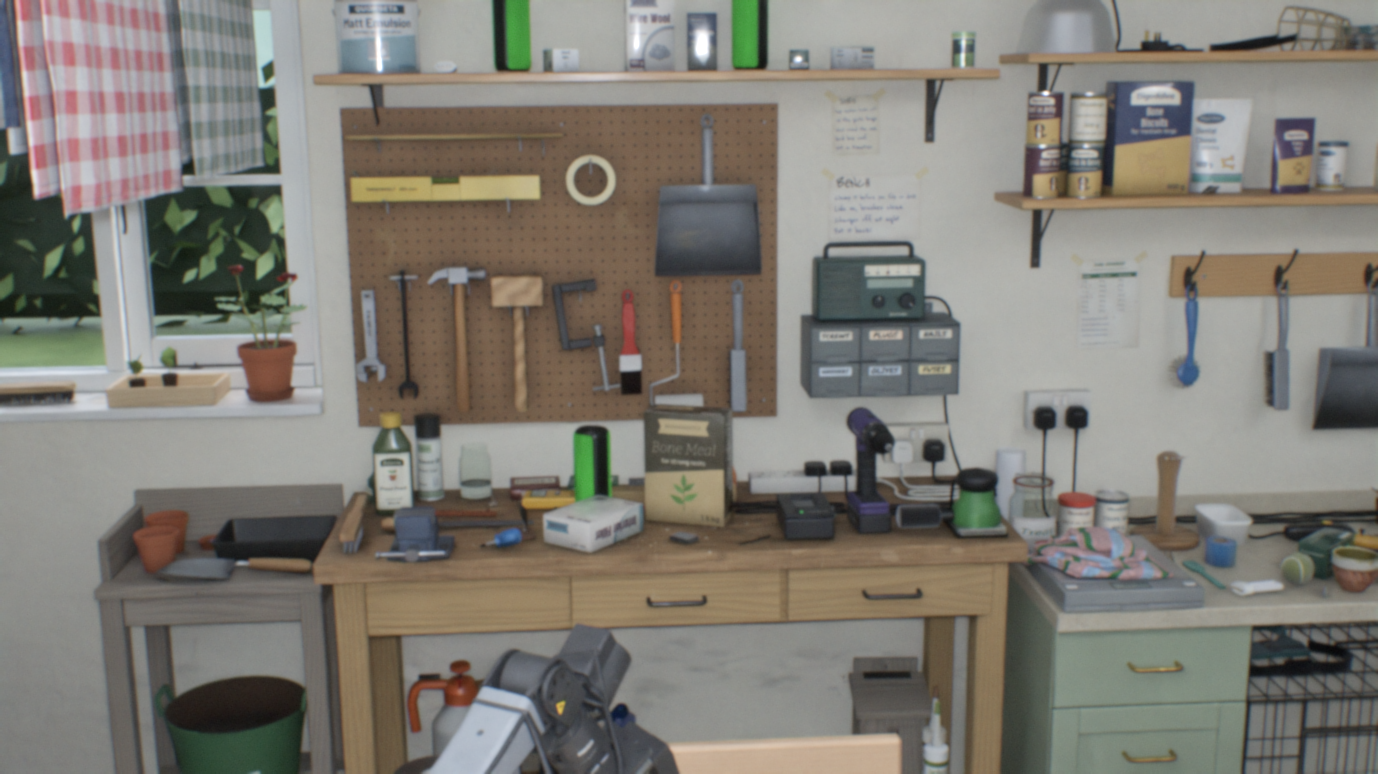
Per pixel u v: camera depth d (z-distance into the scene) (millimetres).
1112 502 3237
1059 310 3351
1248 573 3074
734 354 3222
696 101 3193
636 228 3216
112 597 2985
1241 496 3462
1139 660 2914
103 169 1656
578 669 1474
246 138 2344
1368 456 3481
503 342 3249
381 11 2930
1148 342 3382
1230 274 3341
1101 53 3013
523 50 3011
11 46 1926
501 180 3143
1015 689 3184
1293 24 3250
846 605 2930
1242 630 2916
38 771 3411
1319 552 3022
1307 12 3246
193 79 2038
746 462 3373
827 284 3181
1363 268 3360
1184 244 3339
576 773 1476
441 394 3264
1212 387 3416
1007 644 3239
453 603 2892
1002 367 3370
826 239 3276
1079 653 2902
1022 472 3329
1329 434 3462
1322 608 2896
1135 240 3329
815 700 3512
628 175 3191
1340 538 3067
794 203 3254
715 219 3184
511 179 3144
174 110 1931
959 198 3278
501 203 3184
